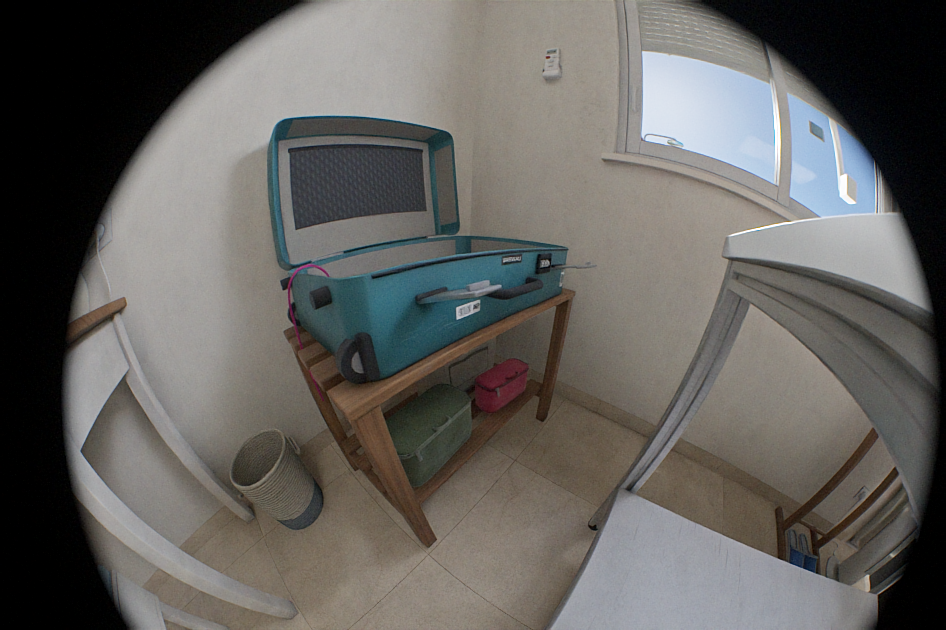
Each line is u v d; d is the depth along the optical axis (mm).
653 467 393
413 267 229
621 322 751
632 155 442
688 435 769
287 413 583
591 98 352
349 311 209
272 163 193
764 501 586
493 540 578
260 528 455
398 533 563
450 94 425
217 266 256
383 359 255
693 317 588
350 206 451
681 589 276
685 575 296
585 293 777
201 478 298
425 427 502
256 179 223
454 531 589
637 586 298
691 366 297
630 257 622
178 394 247
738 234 146
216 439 374
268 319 440
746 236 125
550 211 682
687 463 781
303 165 289
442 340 321
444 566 510
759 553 279
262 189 254
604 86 299
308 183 328
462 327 344
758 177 236
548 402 876
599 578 319
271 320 449
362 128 321
